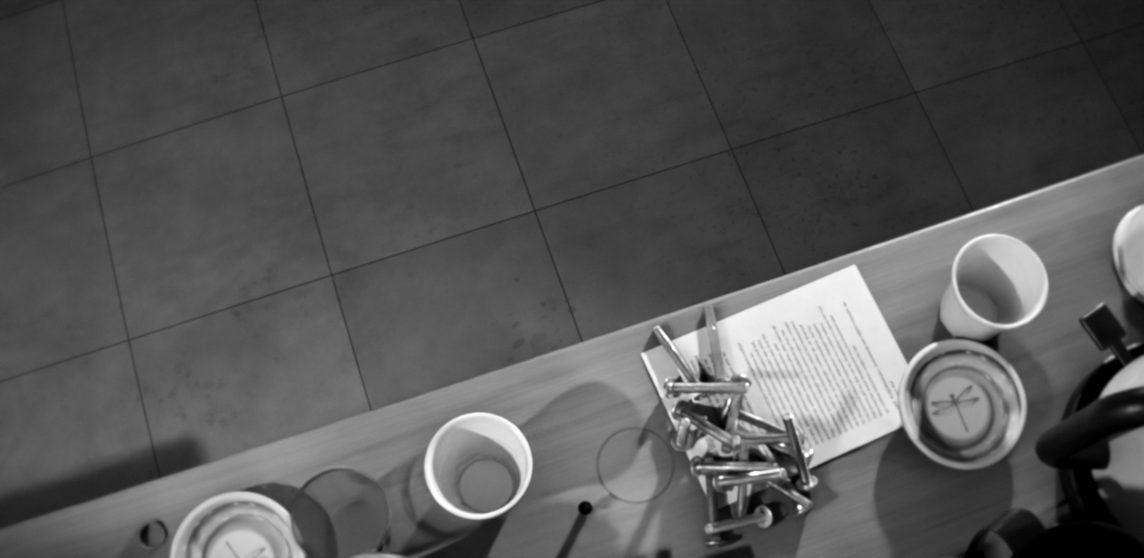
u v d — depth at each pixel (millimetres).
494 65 1818
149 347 1665
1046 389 884
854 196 1742
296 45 1832
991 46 1831
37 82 1814
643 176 1754
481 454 868
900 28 1841
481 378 889
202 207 1739
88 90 1808
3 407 1634
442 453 817
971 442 861
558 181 1751
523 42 1832
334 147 1771
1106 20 1850
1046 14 1852
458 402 883
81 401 1637
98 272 1704
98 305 1687
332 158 1765
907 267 918
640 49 1827
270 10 1855
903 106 1794
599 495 859
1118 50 1830
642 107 1793
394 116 1789
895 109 1792
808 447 869
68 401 1637
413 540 848
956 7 1855
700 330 900
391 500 857
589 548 846
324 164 1762
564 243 1718
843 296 909
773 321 902
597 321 1677
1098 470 819
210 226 1728
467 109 1792
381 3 1858
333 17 1849
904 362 891
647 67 1816
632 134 1777
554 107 1793
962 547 844
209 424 1627
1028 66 1819
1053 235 927
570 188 1747
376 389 1644
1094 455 799
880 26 1842
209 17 1851
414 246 1717
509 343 1667
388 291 1693
